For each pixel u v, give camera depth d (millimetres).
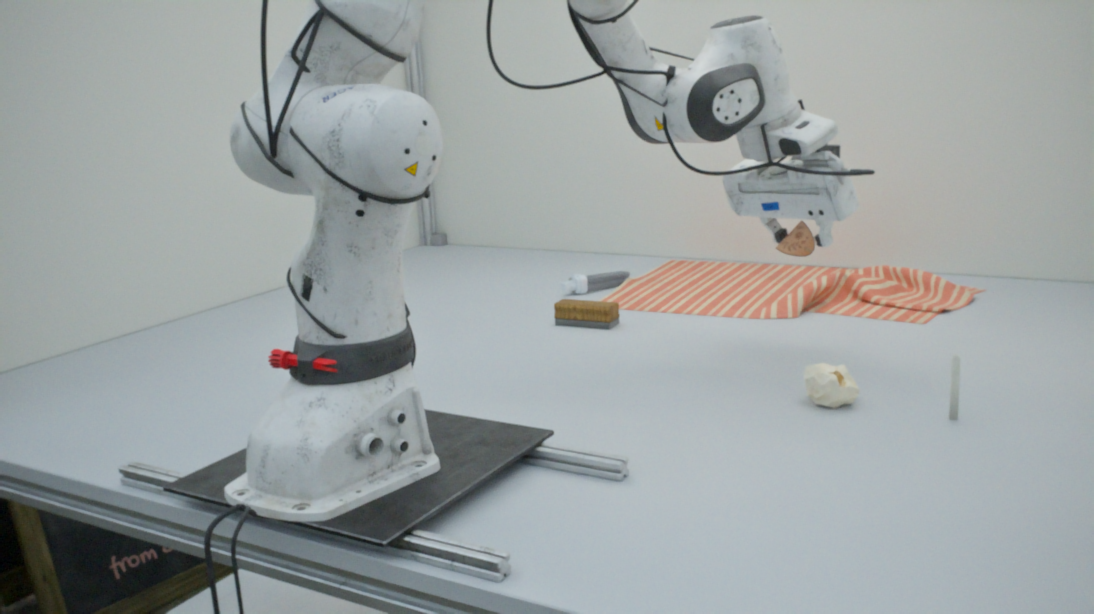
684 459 1100
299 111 960
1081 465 1029
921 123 1818
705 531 936
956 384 1154
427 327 1697
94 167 1685
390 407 1015
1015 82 1725
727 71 1245
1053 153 1721
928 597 806
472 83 2291
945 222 1838
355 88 941
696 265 2043
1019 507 947
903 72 1813
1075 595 797
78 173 1662
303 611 1851
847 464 1063
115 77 1705
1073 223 1731
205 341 1691
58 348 1657
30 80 1579
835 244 1952
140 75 1746
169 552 2149
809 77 1901
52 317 1643
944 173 1819
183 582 2158
